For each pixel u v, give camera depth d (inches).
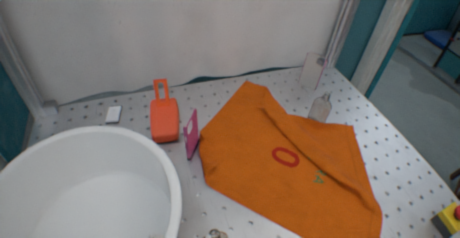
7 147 47.62
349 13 35.03
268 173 26.38
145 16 28.52
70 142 20.81
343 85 38.80
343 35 38.01
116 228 21.13
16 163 17.85
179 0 28.36
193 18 31.14
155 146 20.09
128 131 21.03
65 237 20.04
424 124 80.39
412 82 98.56
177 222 15.88
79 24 26.81
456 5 131.52
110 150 22.69
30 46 25.58
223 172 26.13
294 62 40.97
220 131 30.21
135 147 21.43
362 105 35.59
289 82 38.42
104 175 24.79
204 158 26.55
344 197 24.79
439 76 104.82
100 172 24.70
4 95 50.76
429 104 88.71
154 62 33.18
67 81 30.50
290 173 26.54
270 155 28.09
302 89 37.35
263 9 32.88
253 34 35.09
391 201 24.68
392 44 57.13
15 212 18.09
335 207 23.96
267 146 28.99
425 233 22.12
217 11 30.94
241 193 24.54
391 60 110.26
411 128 78.55
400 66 107.11
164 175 19.85
